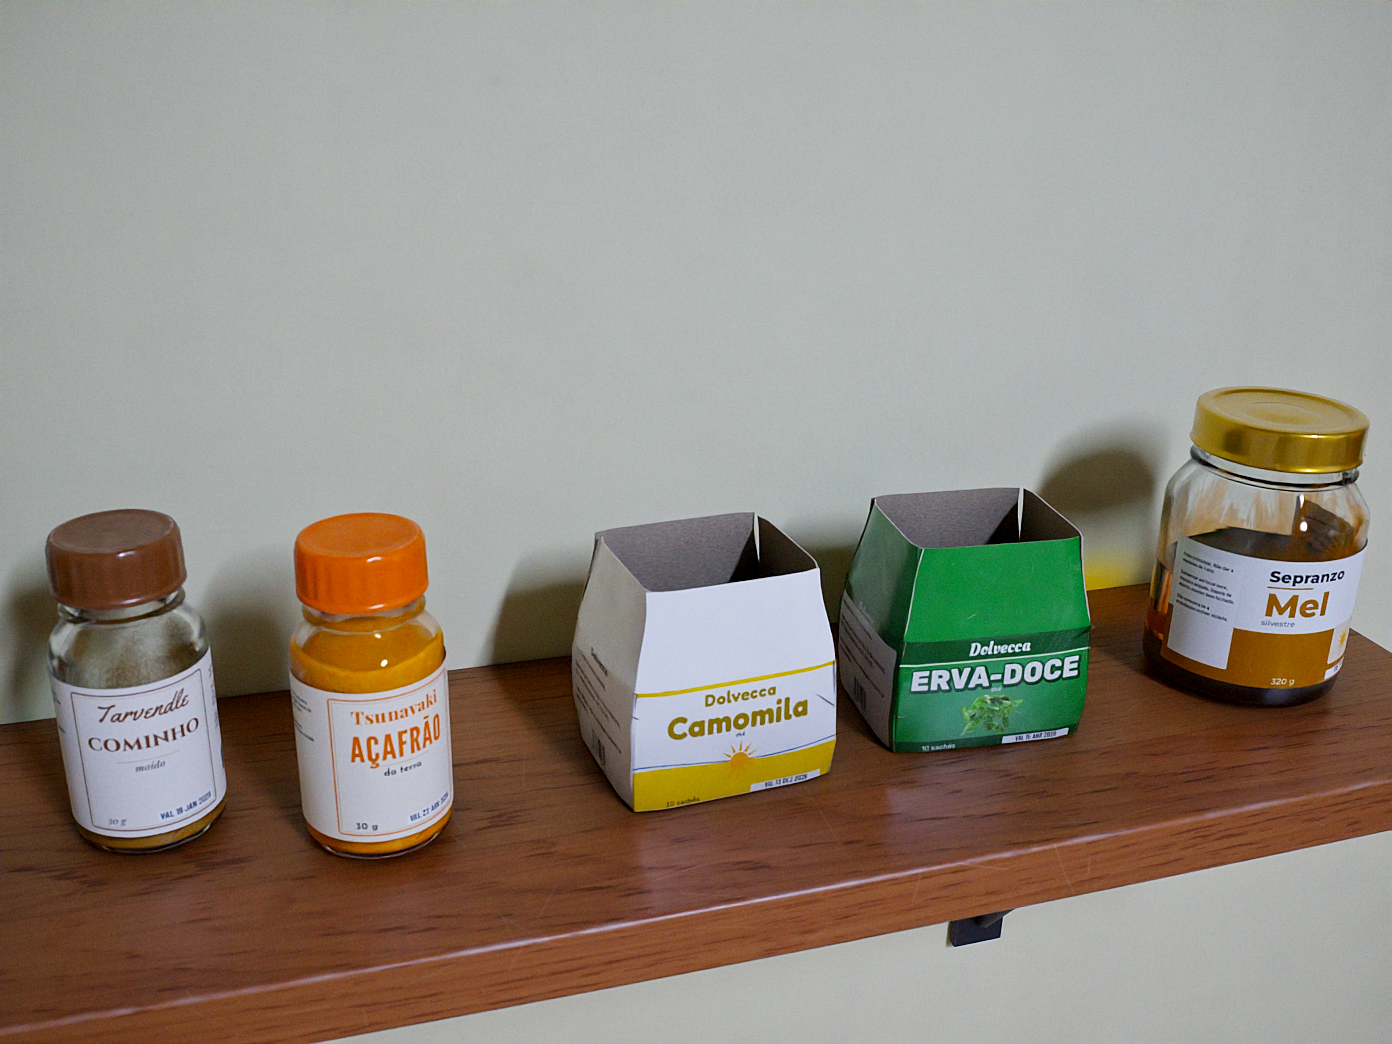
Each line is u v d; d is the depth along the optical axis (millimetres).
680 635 414
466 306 470
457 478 490
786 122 481
